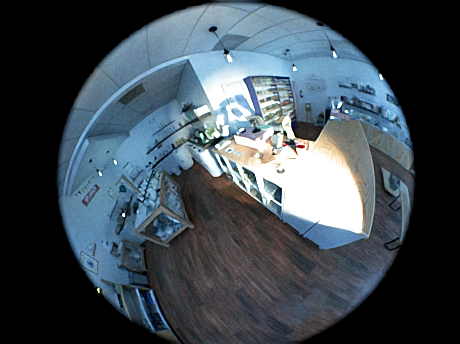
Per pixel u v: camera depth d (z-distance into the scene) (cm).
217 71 121.9
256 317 37.7
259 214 162.3
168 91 182.0
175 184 285.9
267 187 127.4
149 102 164.4
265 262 103.1
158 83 108.8
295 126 309.7
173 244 165.0
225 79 139.9
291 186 70.0
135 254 123.7
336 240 47.6
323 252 77.1
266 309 46.1
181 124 337.3
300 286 57.8
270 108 216.6
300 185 67.2
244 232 148.3
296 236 113.0
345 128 90.1
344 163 59.0
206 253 137.5
